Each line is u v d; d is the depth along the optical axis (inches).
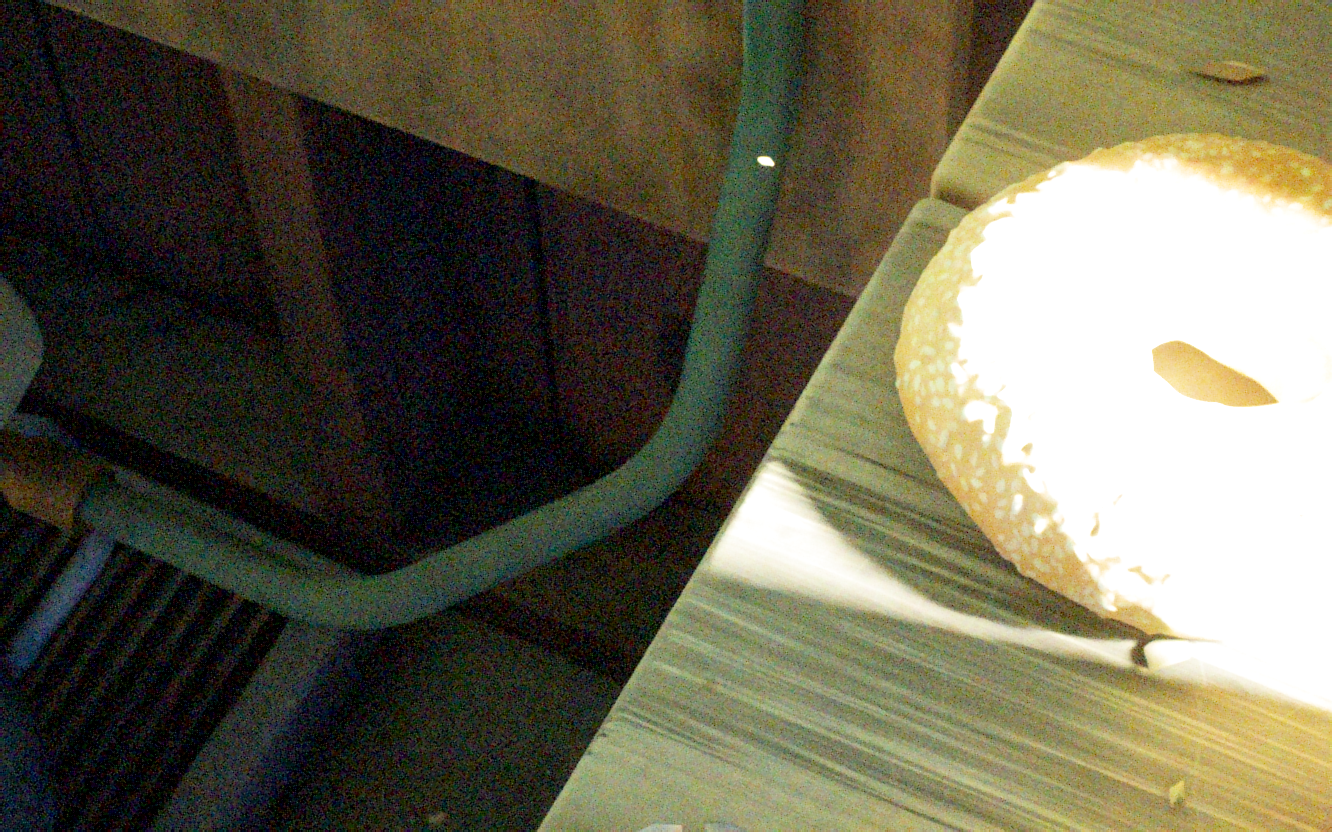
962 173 16.35
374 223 45.52
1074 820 13.72
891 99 33.18
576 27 35.08
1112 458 13.81
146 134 51.30
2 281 35.83
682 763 14.00
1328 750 13.90
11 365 35.86
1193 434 13.89
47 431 43.60
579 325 49.17
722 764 13.99
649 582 51.03
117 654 50.58
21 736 46.37
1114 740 13.99
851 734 14.07
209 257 53.84
